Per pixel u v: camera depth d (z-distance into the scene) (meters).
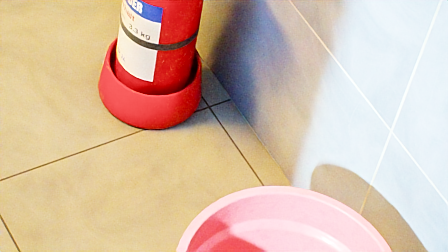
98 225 2.034
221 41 2.190
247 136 2.184
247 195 1.785
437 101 1.689
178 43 2.044
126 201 2.069
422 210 1.805
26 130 2.130
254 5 2.045
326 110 1.951
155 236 2.035
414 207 1.821
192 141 2.162
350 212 1.790
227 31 2.158
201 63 2.171
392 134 1.810
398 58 1.736
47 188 2.065
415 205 1.817
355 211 1.972
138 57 2.069
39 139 2.123
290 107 2.049
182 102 2.143
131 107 2.133
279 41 2.011
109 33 2.287
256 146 2.173
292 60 1.994
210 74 2.259
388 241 1.915
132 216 2.053
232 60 2.176
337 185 1.996
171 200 2.082
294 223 1.845
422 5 1.650
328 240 1.838
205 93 2.231
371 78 1.812
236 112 2.213
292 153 2.093
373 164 1.881
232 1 2.107
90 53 2.252
